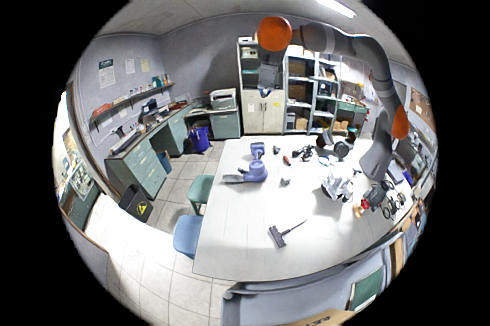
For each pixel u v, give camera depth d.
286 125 2.225
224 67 1.932
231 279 0.223
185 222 0.654
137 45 0.828
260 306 0.127
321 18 0.839
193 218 0.680
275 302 0.132
